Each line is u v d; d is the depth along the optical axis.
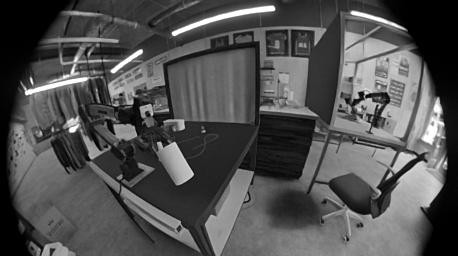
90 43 2.264
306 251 0.769
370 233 0.704
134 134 4.095
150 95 4.999
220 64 1.045
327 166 1.772
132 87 5.204
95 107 0.356
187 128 1.207
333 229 0.874
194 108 1.396
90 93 1.837
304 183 1.492
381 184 0.457
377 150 2.144
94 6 1.017
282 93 3.177
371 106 2.189
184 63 1.159
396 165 1.496
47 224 0.496
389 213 0.781
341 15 0.438
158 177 0.524
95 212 1.085
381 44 1.294
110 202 1.264
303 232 0.924
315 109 1.363
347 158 1.934
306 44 2.253
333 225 0.909
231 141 0.846
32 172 1.824
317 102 1.280
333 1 1.322
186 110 1.457
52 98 1.113
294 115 1.131
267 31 2.429
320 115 1.163
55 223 0.586
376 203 0.509
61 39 0.738
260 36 2.583
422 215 0.513
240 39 2.788
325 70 0.951
